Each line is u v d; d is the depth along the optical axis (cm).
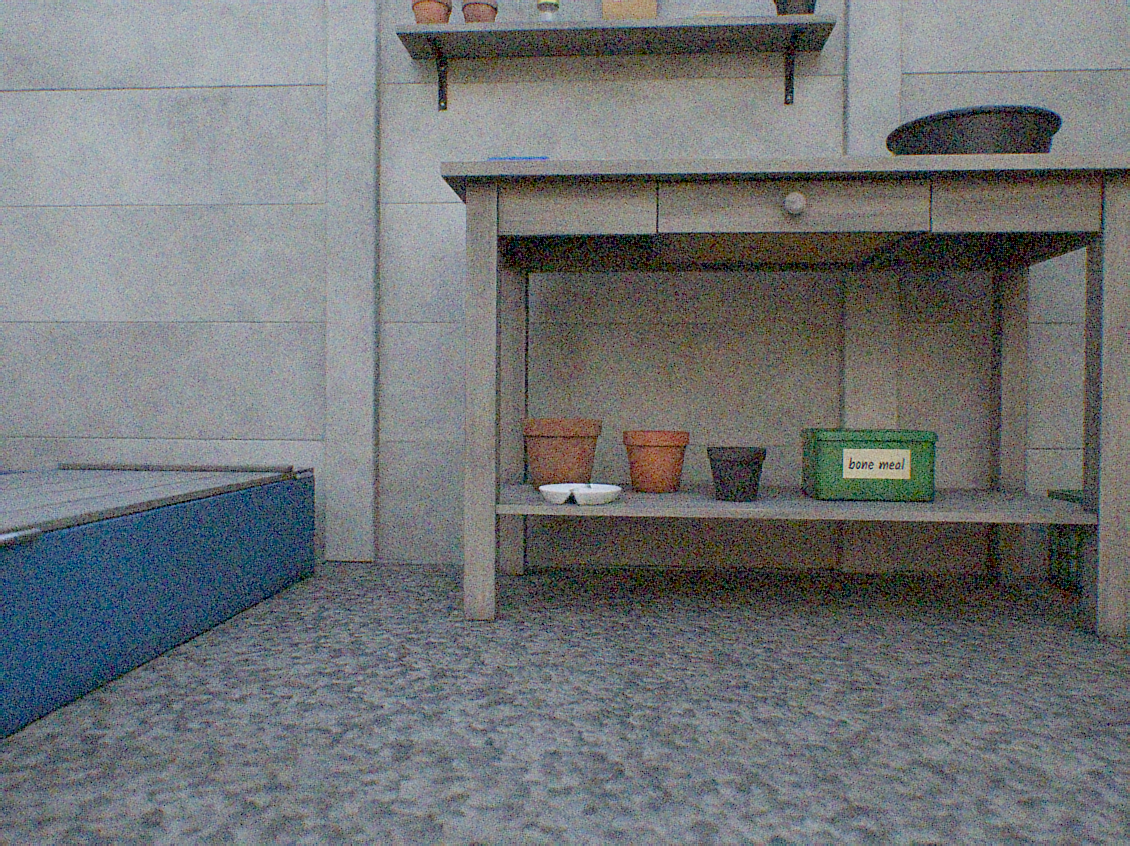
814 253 186.3
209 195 223.7
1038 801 89.2
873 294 207.6
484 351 160.3
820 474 172.2
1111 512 152.7
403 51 219.5
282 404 223.0
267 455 223.5
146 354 225.4
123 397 226.1
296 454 223.0
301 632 152.1
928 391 211.2
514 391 202.3
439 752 100.5
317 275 221.9
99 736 104.5
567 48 211.0
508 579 199.1
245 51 222.2
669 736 105.9
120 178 225.3
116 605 125.4
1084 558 157.7
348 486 217.6
